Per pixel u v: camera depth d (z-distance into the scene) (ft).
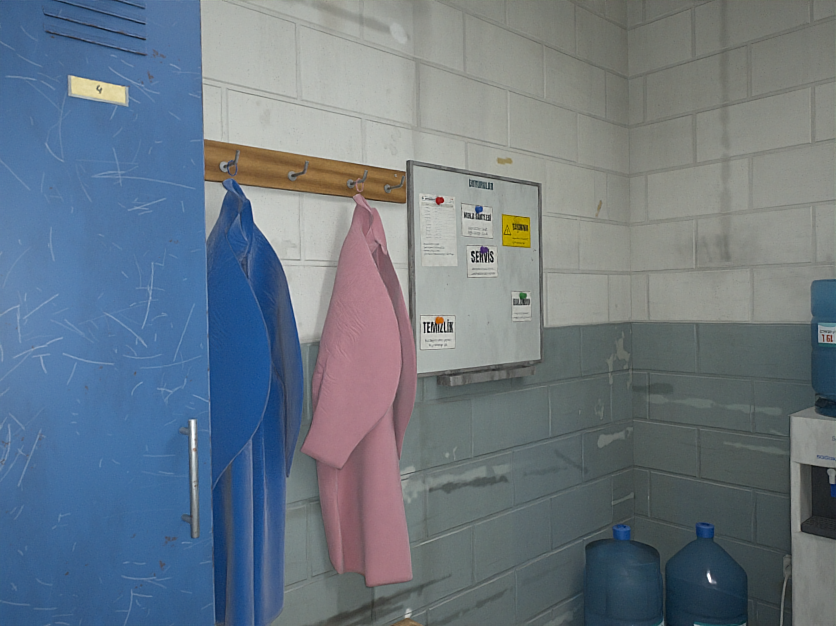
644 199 8.633
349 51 5.655
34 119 2.724
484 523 6.820
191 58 3.176
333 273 5.541
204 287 3.219
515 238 7.094
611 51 8.477
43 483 2.744
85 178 2.855
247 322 4.442
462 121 6.600
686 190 8.208
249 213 4.645
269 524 4.793
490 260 6.819
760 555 7.656
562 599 7.740
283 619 5.212
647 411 8.676
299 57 5.329
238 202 4.606
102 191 2.902
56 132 2.779
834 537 6.059
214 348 4.445
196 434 3.045
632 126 8.744
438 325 6.310
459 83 6.572
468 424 6.653
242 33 4.978
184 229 3.152
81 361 2.844
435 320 6.274
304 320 5.348
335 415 5.163
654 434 8.606
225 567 4.642
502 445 7.010
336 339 5.189
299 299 5.316
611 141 8.473
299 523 5.311
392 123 5.994
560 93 7.725
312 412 5.400
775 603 7.544
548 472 7.563
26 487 2.702
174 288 3.119
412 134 6.147
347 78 5.640
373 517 5.285
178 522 3.130
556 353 7.666
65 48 2.803
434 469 6.347
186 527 3.157
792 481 6.362
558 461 7.694
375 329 5.212
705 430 8.102
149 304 3.040
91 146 2.872
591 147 8.165
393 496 5.330
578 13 7.980
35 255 2.725
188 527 3.163
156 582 3.060
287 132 5.241
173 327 3.115
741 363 7.764
